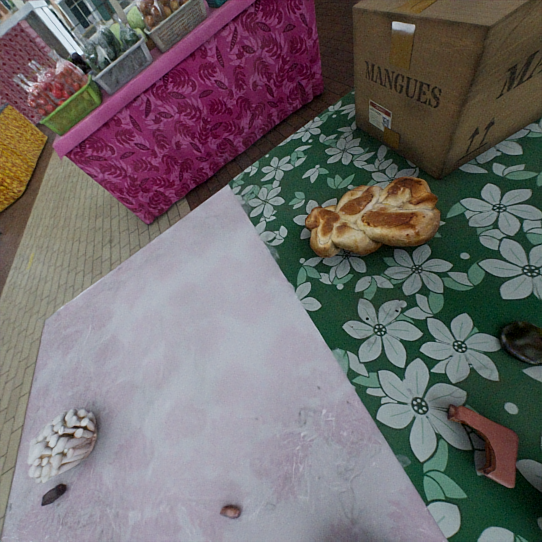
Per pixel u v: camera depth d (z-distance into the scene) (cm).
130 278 66.8
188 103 174.4
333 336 37.7
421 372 31.2
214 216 64.8
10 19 933.8
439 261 36.6
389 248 40.8
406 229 34.0
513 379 27.6
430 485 26.3
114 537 36.8
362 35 42.7
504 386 27.6
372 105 49.3
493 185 38.7
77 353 60.8
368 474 28.8
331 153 57.8
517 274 32.0
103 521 38.6
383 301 37.2
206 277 55.2
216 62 165.0
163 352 49.9
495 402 27.3
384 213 36.9
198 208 69.7
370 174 50.0
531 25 27.1
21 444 53.7
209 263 57.0
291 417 34.9
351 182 50.9
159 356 49.9
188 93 170.1
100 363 55.8
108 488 40.9
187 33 153.1
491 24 25.6
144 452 41.3
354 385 33.5
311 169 57.9
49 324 72.3
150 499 37.3
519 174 38.0
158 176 199.2
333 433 32.0
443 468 26.5
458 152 39.1
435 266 36.5
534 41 28.8
